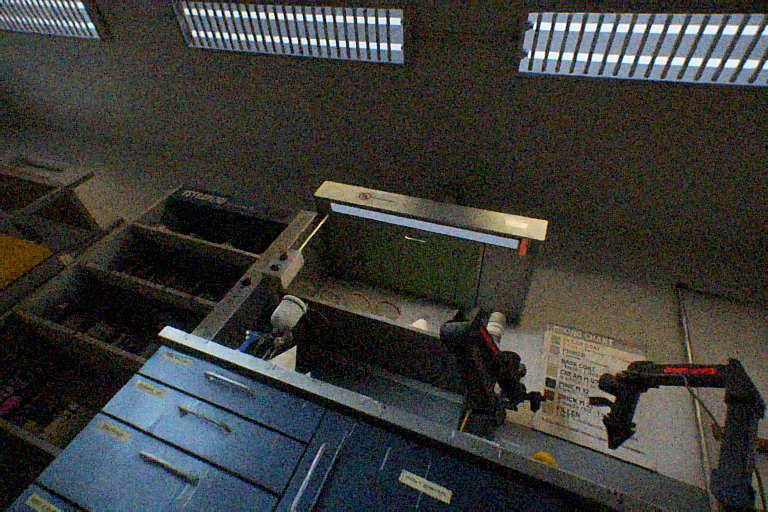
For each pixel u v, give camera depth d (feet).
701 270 7.117
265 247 7.298
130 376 5.485
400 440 3.249
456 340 3.290
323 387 3.548
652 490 4.722
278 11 7.504
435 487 2.989
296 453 3.224
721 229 7.165
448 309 6.806
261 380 3.802
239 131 10.008
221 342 4.958
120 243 6.743
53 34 9.848
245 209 6.976
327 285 7.377
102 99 11.195
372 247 6.624
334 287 7.330
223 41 8.154
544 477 2.934
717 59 5.572
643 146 6.732
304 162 9.866
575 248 7.701
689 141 6.439
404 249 6.362
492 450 3.086
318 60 7.607
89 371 6.250
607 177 7.295
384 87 7.762
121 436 3.416
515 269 5.764
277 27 7.501
